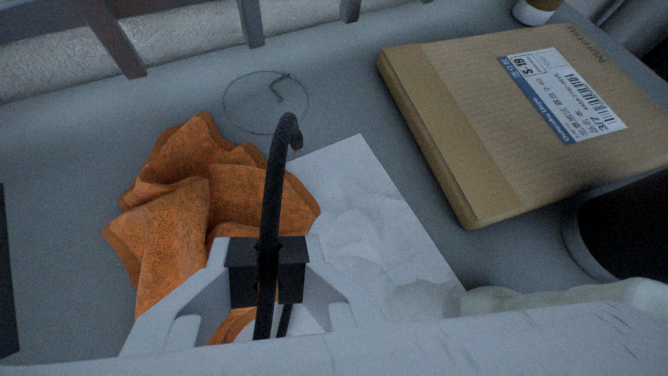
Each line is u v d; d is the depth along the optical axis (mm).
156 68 273
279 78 283
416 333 58
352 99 281
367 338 56
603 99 283
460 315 192
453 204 229
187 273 150
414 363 51
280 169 93
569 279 221
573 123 262
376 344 54
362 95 285
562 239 236
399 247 218
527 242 232
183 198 161
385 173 247
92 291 184
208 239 157
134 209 177
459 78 275
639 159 252
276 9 302
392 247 218
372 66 305
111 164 224
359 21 337
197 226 151
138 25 252
